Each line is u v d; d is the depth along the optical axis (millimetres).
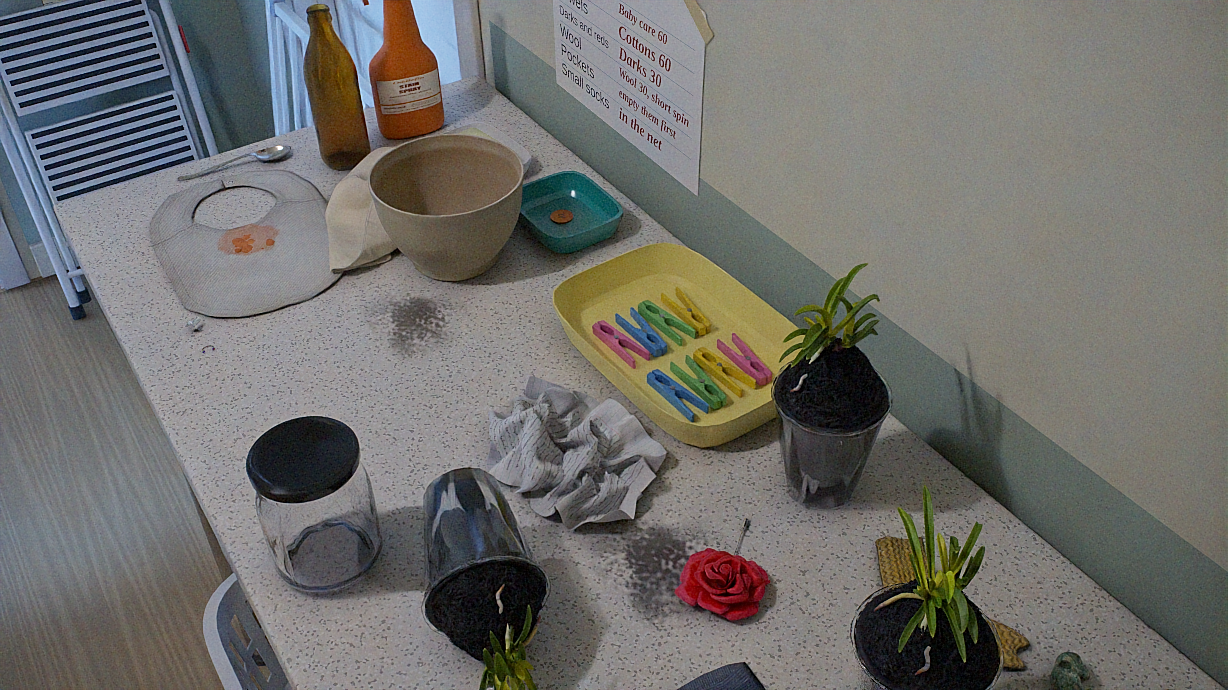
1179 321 794
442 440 1075
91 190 2598
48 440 2389
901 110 950
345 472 879
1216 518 829
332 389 1133
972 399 1007
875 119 981
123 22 2518
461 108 1547
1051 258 871
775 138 1112
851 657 886
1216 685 859
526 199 1350
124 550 2162
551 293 1238
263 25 2585
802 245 1139
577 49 1380
